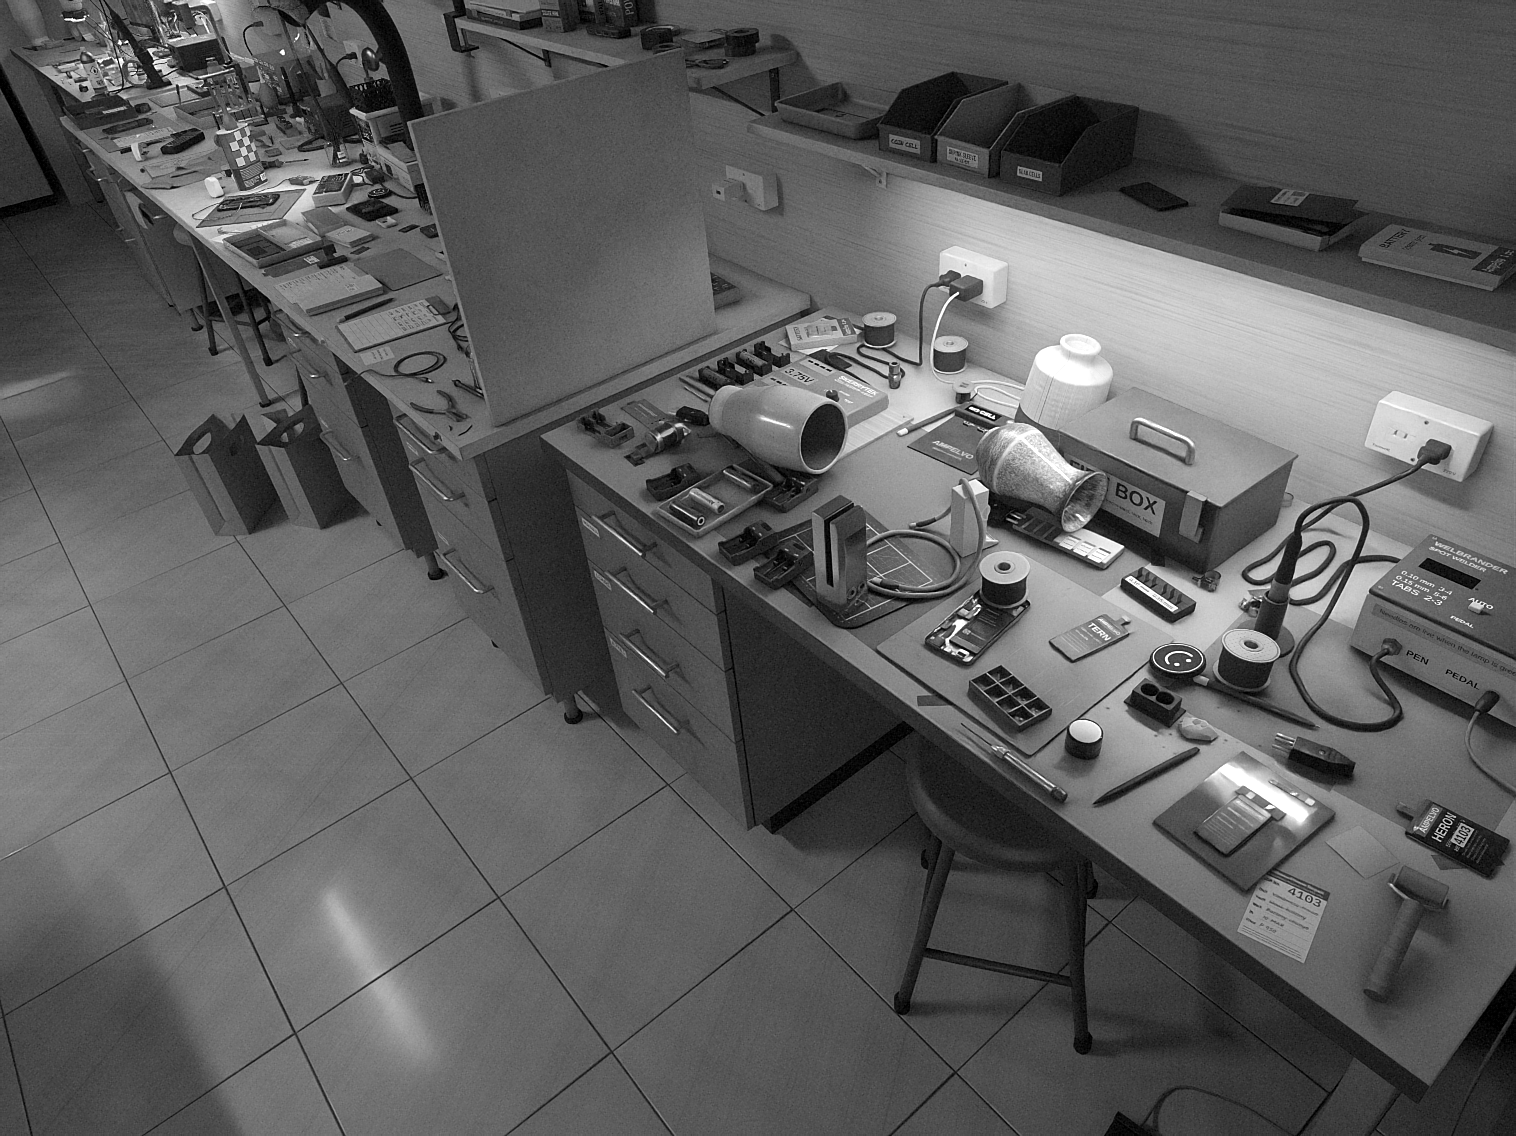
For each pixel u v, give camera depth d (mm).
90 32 5408
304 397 3234
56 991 1931
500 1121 1680
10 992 1937
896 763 2188
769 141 2070
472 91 2991
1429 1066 885
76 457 3500
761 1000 1804
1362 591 1346
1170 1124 1594
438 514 2246
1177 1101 1619
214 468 2906
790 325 2041
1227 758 1155
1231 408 1530
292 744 2376
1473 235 1173
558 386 1903
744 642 1723
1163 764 1148
